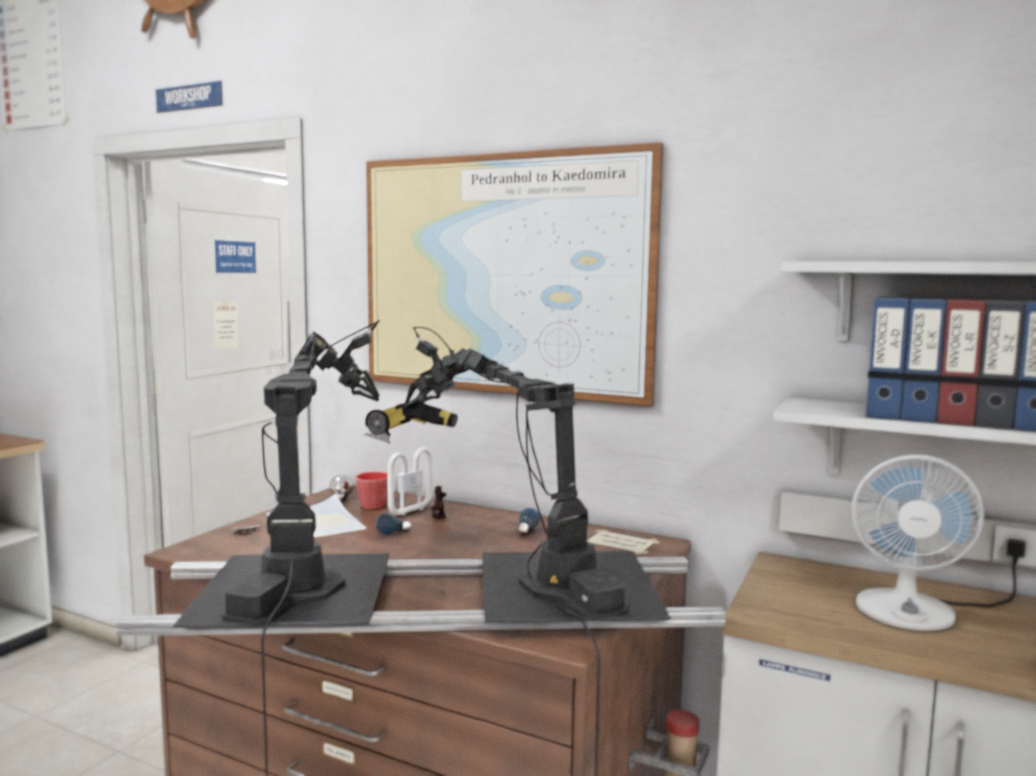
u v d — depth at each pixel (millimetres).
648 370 2131
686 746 1773
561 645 1525
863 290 1888
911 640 1565
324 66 2522
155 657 3261
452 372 1980
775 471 2032
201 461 3505
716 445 2094
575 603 1612
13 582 3462
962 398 1614
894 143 1821
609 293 2155
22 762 2561
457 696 1611
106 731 2738
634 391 2156
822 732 1609
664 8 2019
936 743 1513
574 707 1489
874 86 1826
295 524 1686
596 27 2106
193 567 1824
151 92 2885
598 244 2153
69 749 2633
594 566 1718
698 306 2071
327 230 2595
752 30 1931
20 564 3421
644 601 1648
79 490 3362
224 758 1961
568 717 1498
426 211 2388
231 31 2679
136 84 2915
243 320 3688
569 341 2226
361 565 1829
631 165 2085
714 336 2062
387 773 1722
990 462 1810
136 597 3292
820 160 1896
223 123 2745
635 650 1760
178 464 3386
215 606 1596
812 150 1902
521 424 2353
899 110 1809
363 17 2433
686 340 2097
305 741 1825
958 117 1758
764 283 1989
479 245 2320
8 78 3244
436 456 2506
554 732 1516
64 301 3256
